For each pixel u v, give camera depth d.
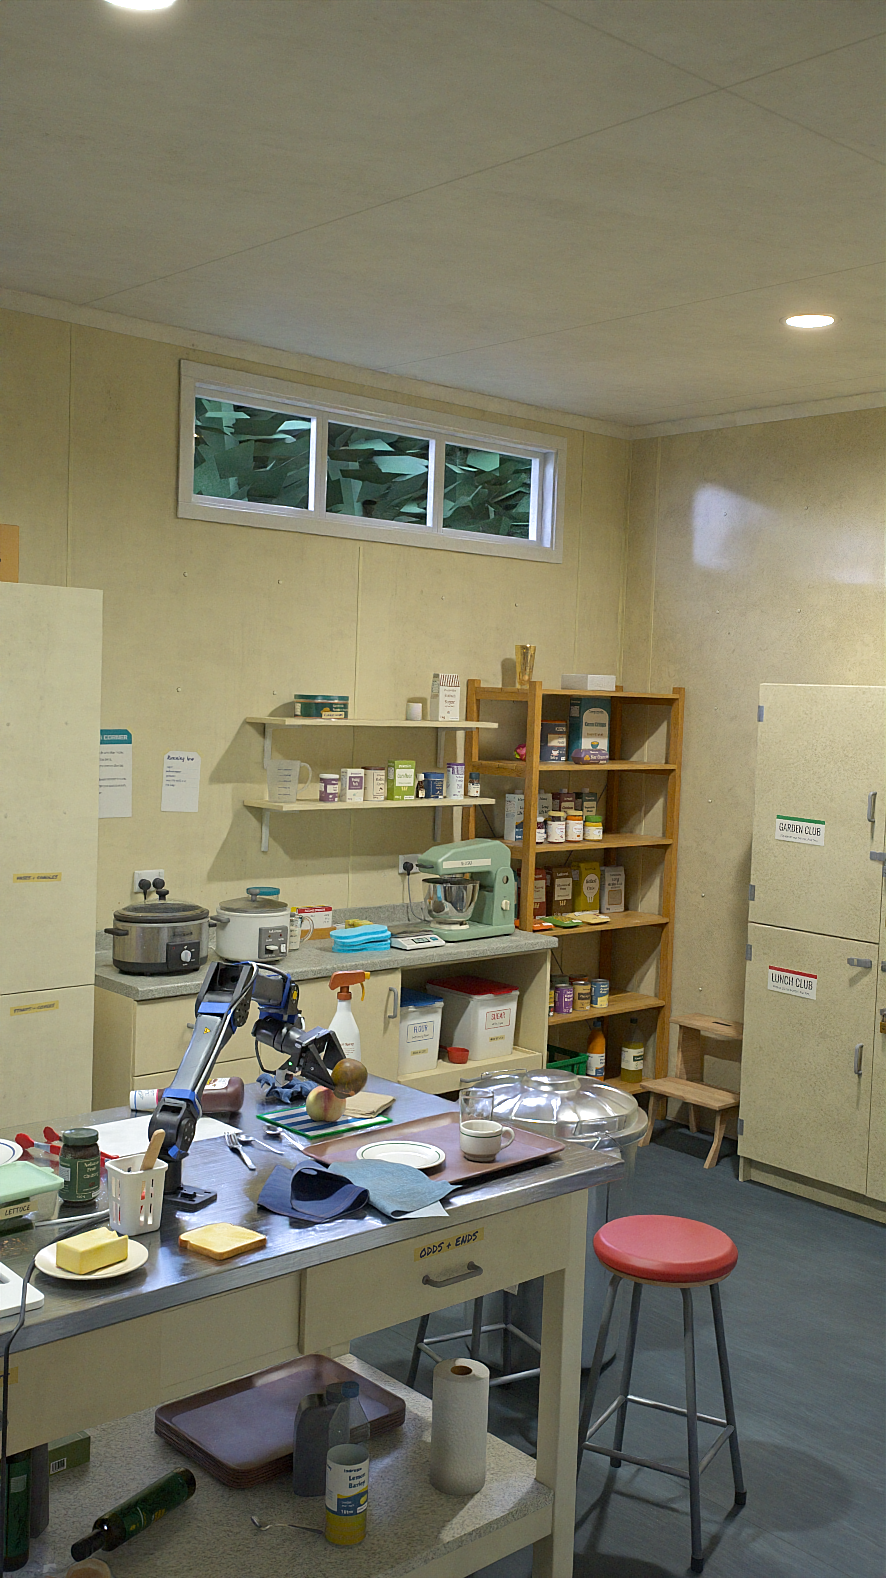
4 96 3.111
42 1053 4.390
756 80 2.887
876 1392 4.029
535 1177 2.878
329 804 5.372
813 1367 4.162
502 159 3.356
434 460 5.985
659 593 6.541
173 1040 4.608
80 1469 3.032
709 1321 4.438
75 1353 2.241
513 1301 4.009
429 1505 2.943
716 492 6.306
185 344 5.120
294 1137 3.075
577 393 5.914
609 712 6.414
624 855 6.713
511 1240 2.850
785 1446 3.718
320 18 2.688
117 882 5.101
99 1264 2.339
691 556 6.408
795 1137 5.523
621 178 3.451
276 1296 2.509
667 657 6.513
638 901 6.652
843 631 5.860
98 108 3.153
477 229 3.867
